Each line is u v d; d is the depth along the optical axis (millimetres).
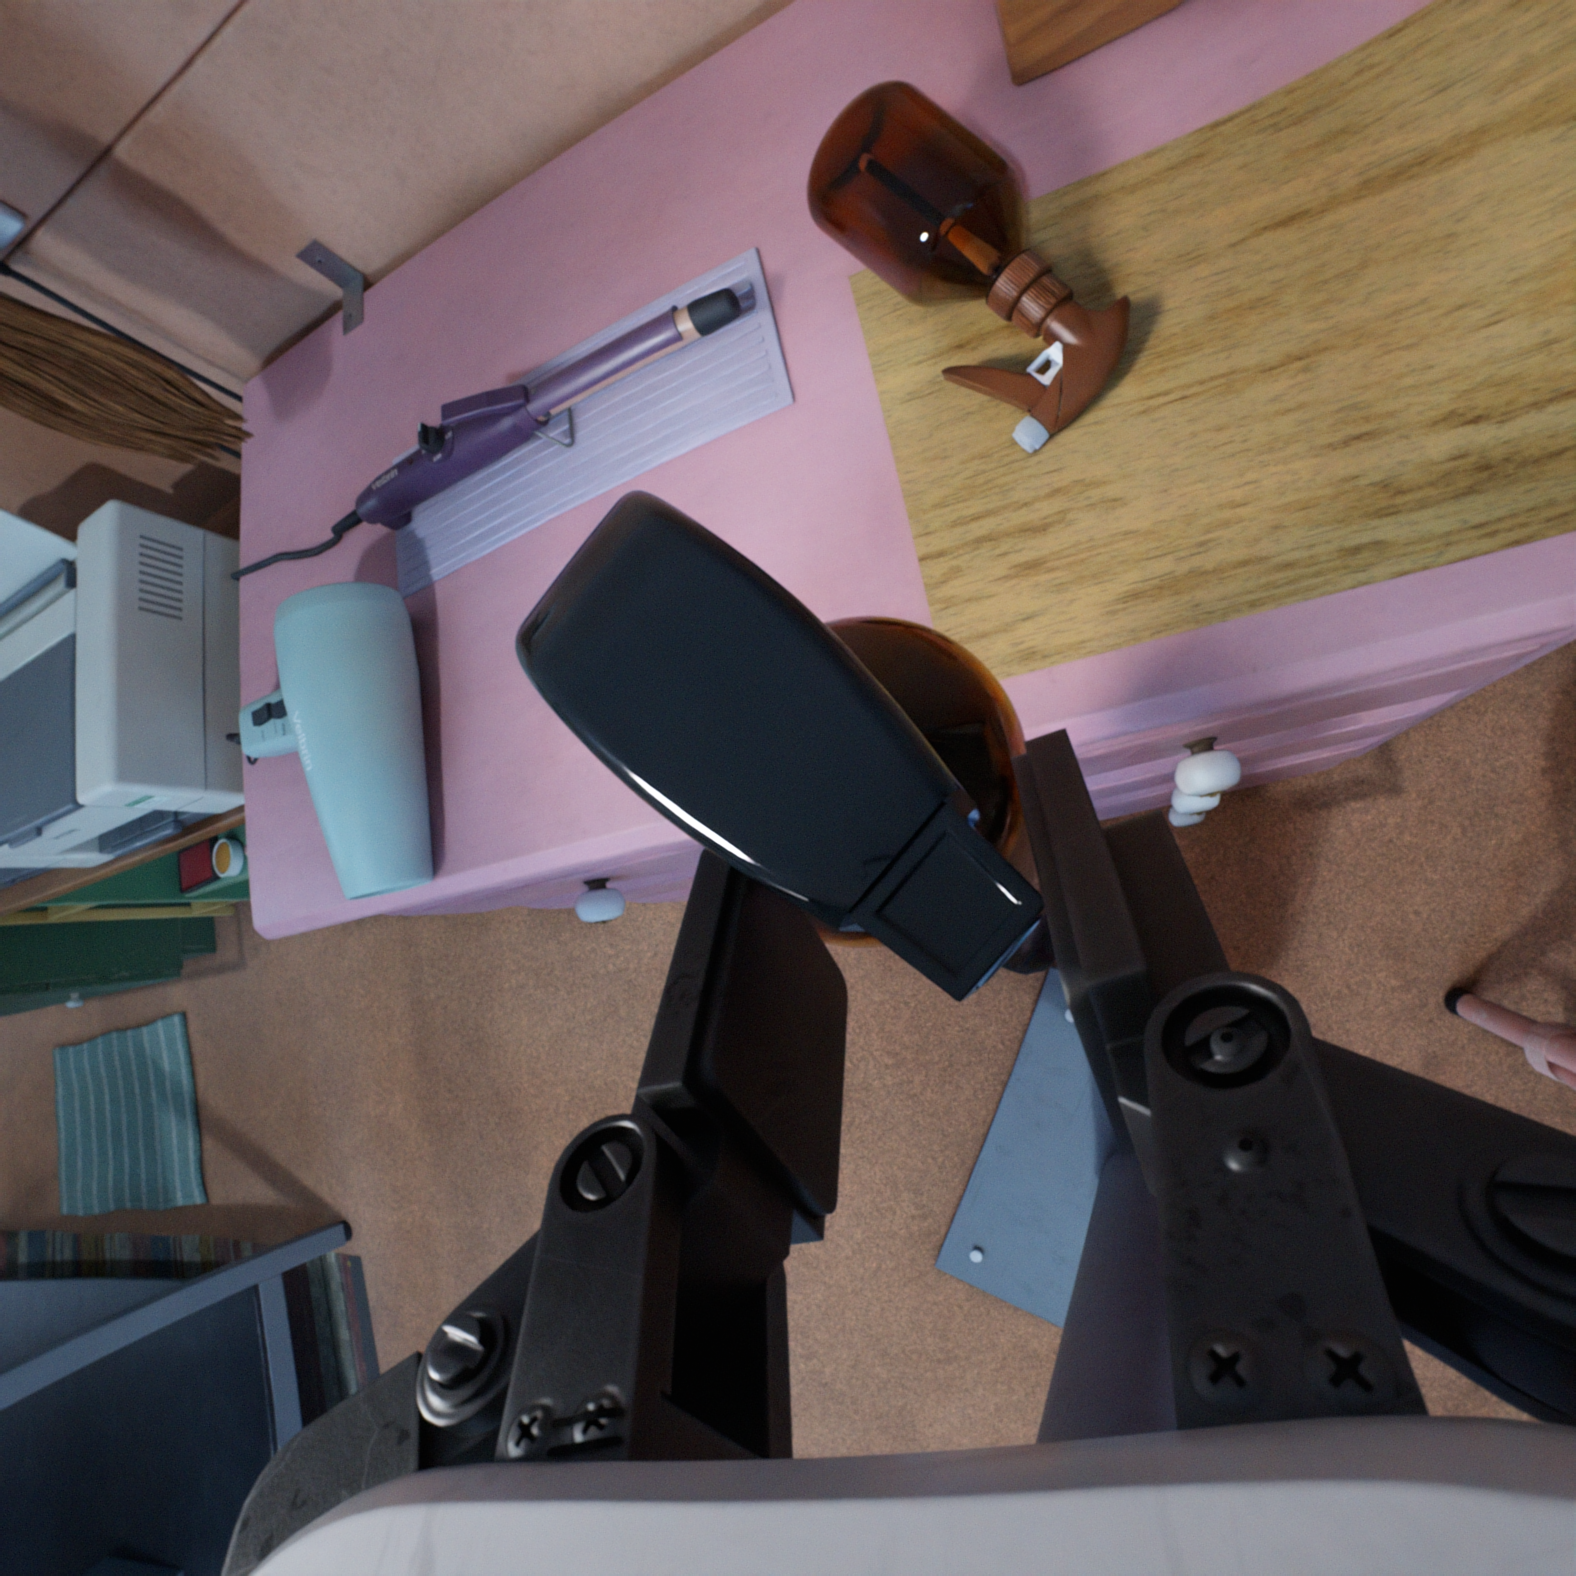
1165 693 354
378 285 610
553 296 524
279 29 449
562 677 97
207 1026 1907
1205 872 1037
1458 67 318
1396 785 948
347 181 541
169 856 1267
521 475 513
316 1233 1566
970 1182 1117
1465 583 306
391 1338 1576
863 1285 1178
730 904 96
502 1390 64
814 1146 92
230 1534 1401
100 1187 2080
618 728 92
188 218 543
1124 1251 719
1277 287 341
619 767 92
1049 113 391
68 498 802
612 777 469
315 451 622
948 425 402
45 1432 1684
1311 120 339
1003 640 385
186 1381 1492
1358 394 326
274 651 620
